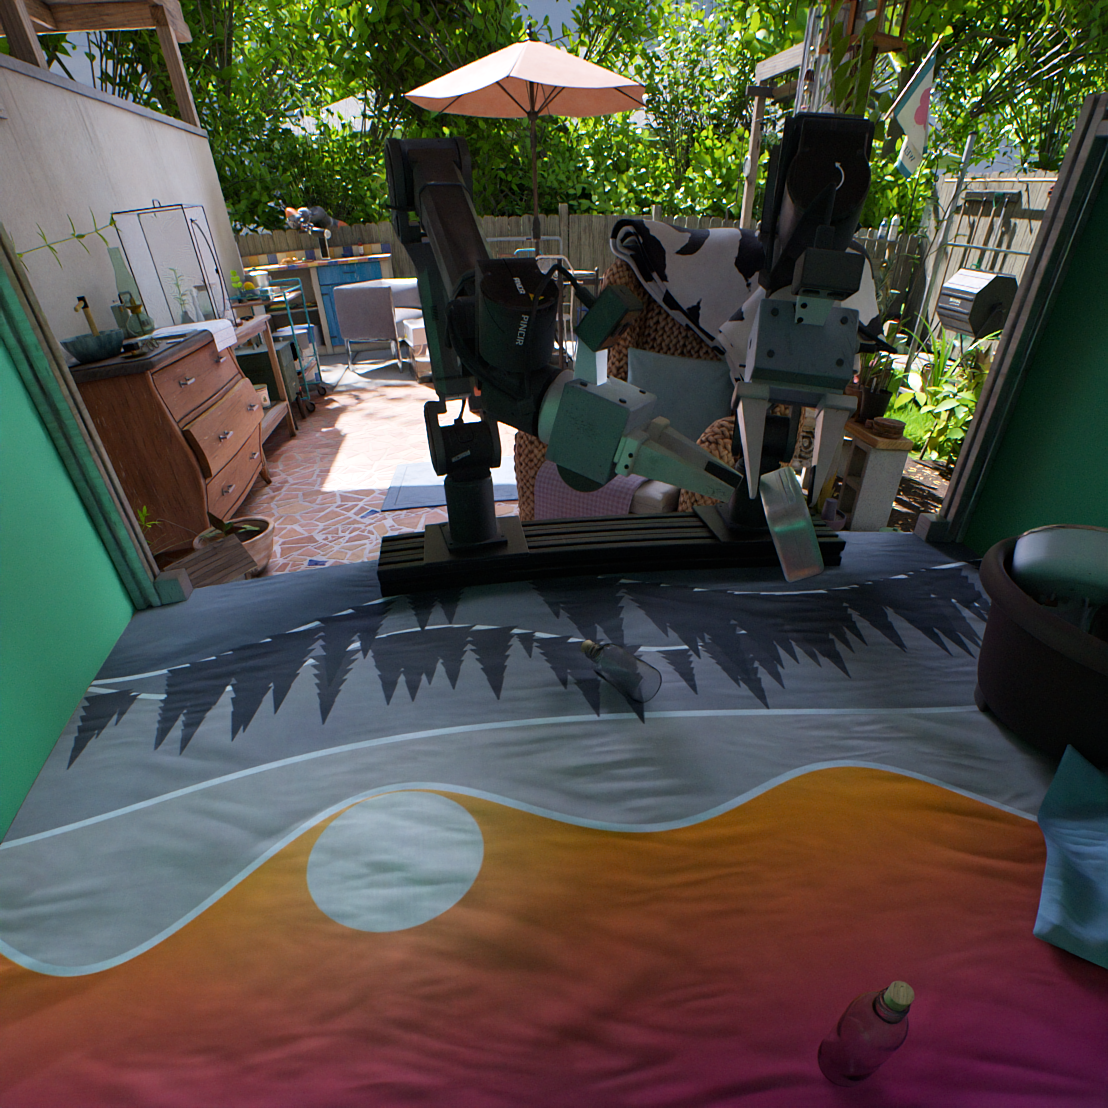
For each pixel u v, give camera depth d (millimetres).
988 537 910
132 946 467
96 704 681
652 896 499
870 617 785
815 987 446
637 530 853
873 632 760
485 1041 423
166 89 7297
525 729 628
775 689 674
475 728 630
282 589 845
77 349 1917
